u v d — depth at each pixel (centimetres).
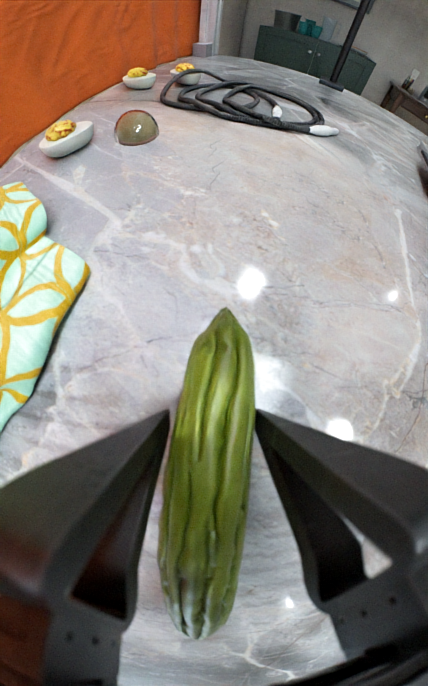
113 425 10.0
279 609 7.8
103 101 18.6
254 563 8.8
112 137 15.9
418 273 15.2
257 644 6.7
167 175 14.7
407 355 13.0
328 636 7.0
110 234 12.8
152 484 6.3
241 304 12.4
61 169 14.2
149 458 6.1
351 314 13.2
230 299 12.4
